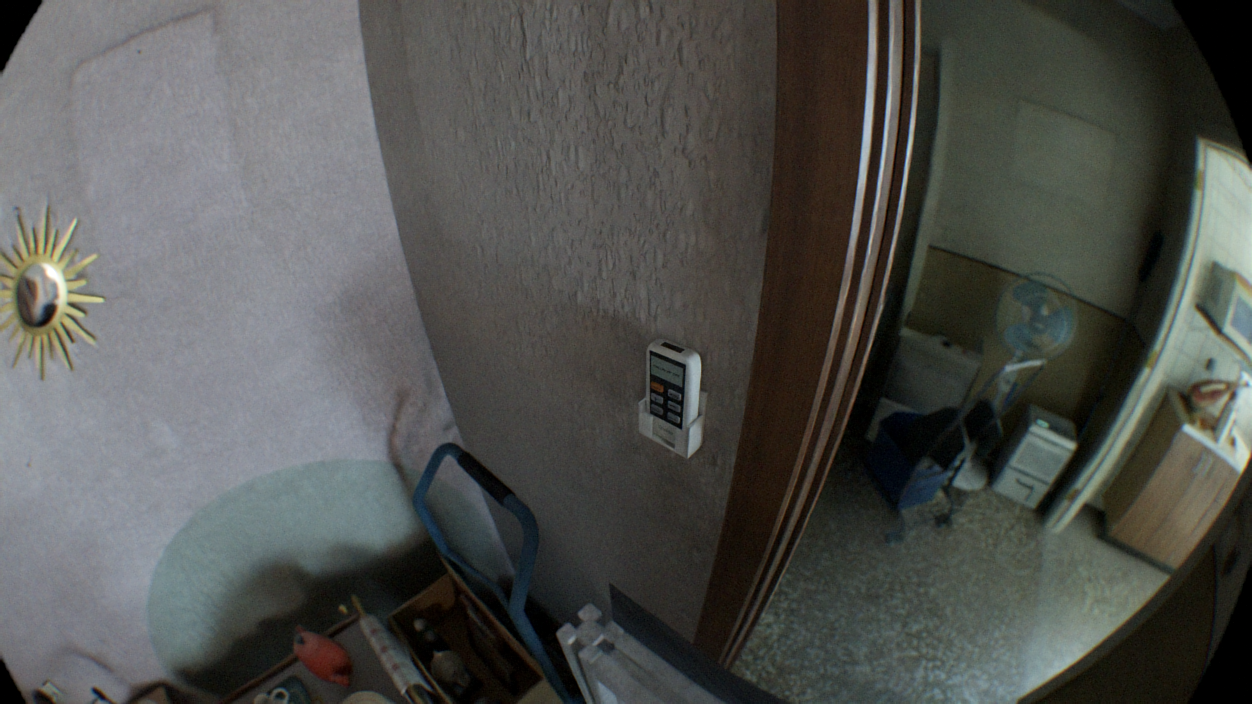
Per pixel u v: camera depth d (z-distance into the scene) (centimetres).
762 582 50.2
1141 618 43.8
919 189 173.4
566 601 122.9
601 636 22.9
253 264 62.4
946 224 166.9
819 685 118.1
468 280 68.6
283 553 82.3
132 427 50.3
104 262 39.8
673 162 33.5
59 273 32.0
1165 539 85.6
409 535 111.4
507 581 154.1
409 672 66.6
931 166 158.8
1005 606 121.4
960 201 156.9
